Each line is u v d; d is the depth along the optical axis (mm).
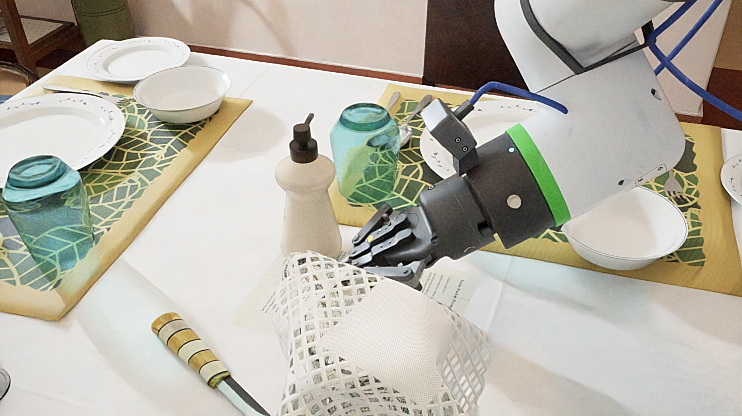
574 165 625
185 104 1158
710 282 810
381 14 2576
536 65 637
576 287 811
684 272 824
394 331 439
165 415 682
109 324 779
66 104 1145
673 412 674
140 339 761
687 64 2315
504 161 642
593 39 572
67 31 2911
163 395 701
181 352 724
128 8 2823
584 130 625
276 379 714
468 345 489
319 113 1141
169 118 1094
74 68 1289
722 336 748
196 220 924
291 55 2807
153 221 924
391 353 425
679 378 705
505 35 657
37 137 1084
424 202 669
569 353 734
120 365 733
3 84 2917
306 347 435
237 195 966
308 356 431
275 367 726
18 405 695
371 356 424
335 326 445
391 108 1144
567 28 570
